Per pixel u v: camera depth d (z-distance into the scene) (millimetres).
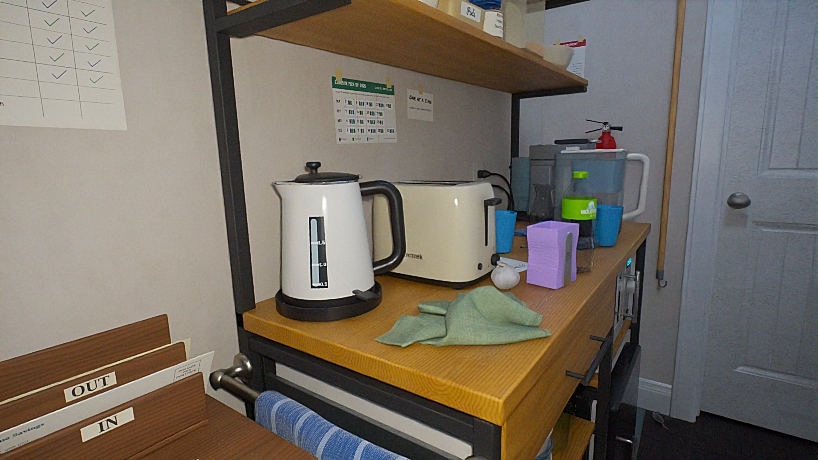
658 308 1796
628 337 1885
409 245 816
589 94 1819
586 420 1074
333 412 643
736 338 1721
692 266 1687
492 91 1517
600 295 804
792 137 1531
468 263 773
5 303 505
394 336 584
